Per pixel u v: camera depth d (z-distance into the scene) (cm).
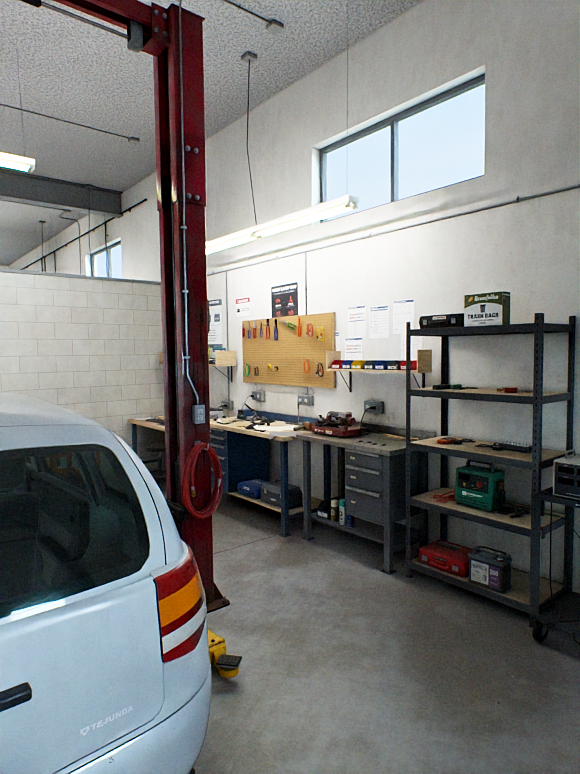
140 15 294.9
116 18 300.5
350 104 454.3
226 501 567.8
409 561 370.0
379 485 382.4
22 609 123.7
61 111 565.9
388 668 265.3
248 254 584.2
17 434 150.9
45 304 627.4
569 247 320.4
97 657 130.6
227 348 624.9
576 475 274.9
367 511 393.0
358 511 400.3
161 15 301.7
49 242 1186.8
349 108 455.4
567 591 315.6
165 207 324.7
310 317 502.9
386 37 420.5
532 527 299.5
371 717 229.9
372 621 311.6
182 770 146.0
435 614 319.0
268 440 557.8
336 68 465.1
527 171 338.0
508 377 355.0
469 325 327.0
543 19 325.6
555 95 322.3
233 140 595.9
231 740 217.2
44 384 630.4
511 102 343.9
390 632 299.2
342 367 451.9
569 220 319.6
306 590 353.3
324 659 273.7
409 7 401.6
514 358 351.0
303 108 501.5
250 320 580.9
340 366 455.9
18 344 610.4
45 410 189.9
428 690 247.7
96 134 626.1
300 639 293.0
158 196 325.8
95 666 130.0
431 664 268.2
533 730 220.8
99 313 669.3
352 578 371.1
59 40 438.3
